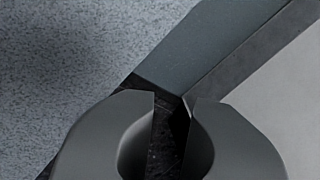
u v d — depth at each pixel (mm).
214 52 1588
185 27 1453
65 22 306
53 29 308
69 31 314
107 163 112
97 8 305
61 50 326
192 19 1432
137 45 345
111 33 327
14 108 359
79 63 342
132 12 317
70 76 350
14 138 389
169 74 1617
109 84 371
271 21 1503
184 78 1657
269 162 125
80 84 361
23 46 311
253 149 131
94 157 113
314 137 1255
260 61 1486
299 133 1296
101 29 321
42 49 319
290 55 1403
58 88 357
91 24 315
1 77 328
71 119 392
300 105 1321
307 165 1246
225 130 140
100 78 362
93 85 366
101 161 112
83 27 315
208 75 1649
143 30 334
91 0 298
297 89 1346
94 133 123
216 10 1428
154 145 1950
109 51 341
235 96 1523
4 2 276
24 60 322
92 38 326
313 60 1333
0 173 423
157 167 2099
